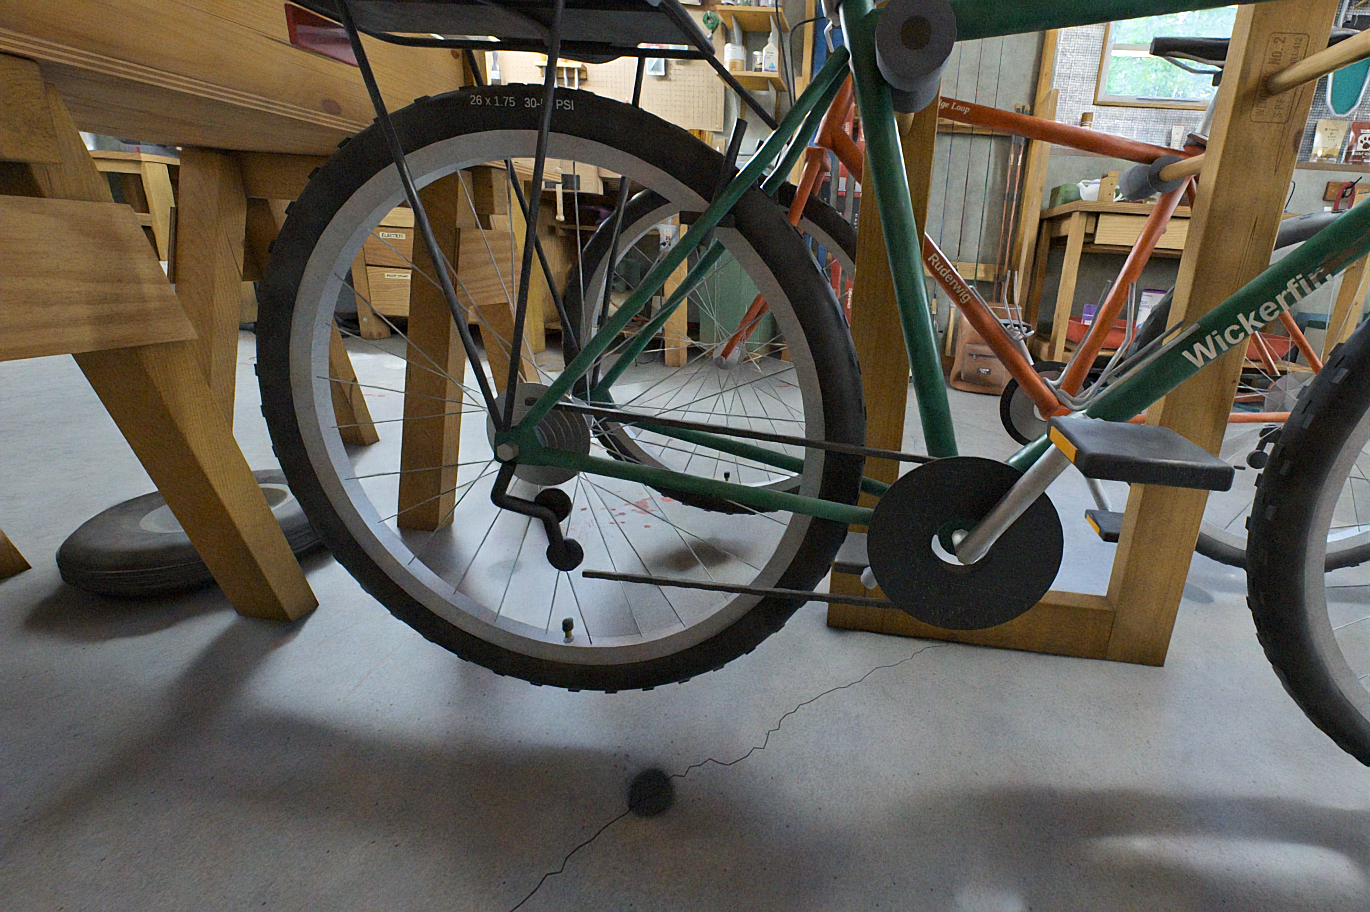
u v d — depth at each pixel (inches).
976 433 72.73
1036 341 110.28
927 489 19.08
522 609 32.45
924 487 19.07
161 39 22.87
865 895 19.19
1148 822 22.48
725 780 22.95
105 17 21.21
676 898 18.70
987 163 109.20
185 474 25.64
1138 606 30.70
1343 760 26.14
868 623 32.60
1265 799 23.86
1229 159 24.95
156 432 24.61
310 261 20.91
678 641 23.63
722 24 106.75
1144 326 36.28
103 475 44.71
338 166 19.52
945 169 110.20
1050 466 17.14
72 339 20.55
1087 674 30.52
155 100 24.02
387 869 18.93
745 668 29.15
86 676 25.72
